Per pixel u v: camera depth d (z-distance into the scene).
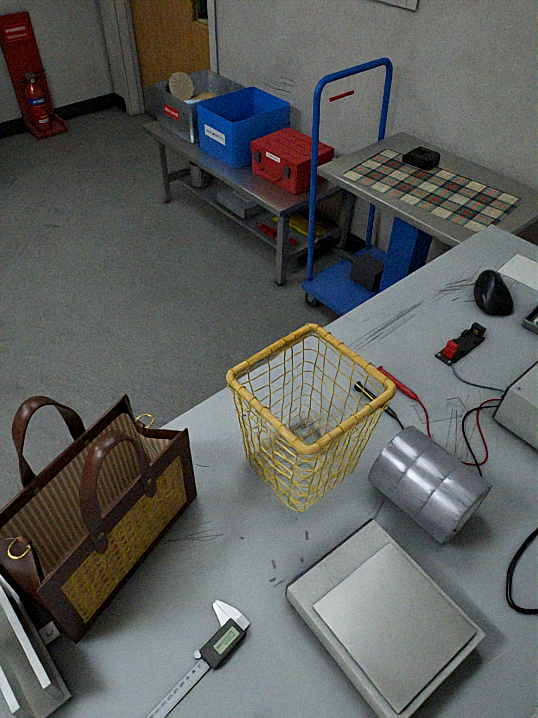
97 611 0.747
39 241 2.947
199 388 2.231
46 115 3.784
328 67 2.469
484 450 0.960
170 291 2.664
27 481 0.688
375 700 0.654
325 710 0.684
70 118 4.056
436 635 0.699
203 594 0.781
